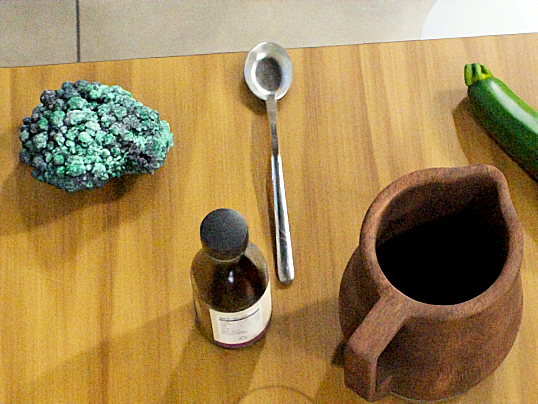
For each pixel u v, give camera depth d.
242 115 1.255
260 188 1.227
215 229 1.030
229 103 1.260
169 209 1.221
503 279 0.998
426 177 1.029
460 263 1.153
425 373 1.065
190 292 1.190
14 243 1.211
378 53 1.277
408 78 1.266
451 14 1.628
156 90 1.267
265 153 1.240
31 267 1.202
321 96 1.261
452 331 1.011
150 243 1.208
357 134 1.245
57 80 1.274
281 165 1.235
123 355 1.169
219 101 1.261
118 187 1.230
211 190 1.227
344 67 1.272
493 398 1.147
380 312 0.996
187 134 1.249
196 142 1.246
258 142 1.244
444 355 1.045
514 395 1.148
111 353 1.170
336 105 1.257
